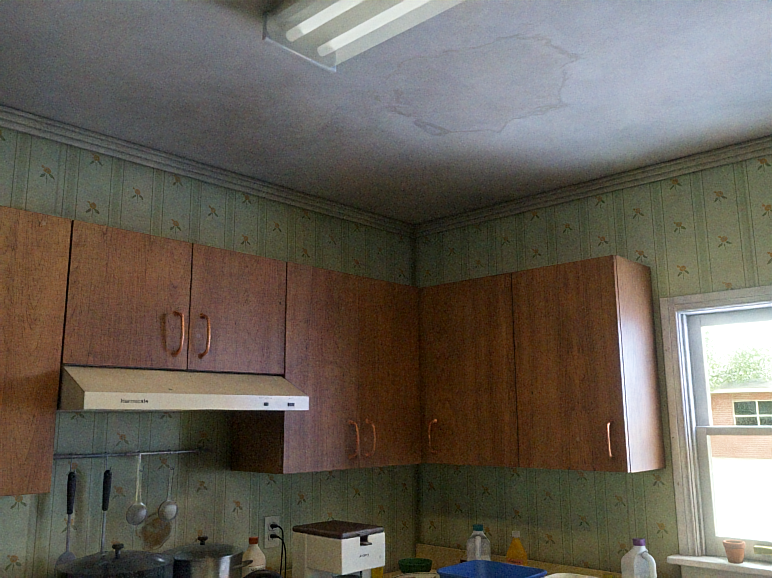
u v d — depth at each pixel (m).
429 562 3.104
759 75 2.021
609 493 2.718
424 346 3.044
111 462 2.310
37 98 2.127
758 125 2.369
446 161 2.677
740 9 1.692
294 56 1.893
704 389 2.607
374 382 2.806
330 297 2.693
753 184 2.507
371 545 2.290
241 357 2.360
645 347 2.591
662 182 2.736
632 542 2.633
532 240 3.106
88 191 2.374
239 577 2.251
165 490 2.434
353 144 2.504
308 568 2.299
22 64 1.923
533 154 2.614
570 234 2.981
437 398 2.953
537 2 1.656
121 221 2.447
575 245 2.958
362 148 2.542
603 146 2.542
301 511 2.848
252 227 2.857
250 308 2.413
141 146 2.495
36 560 2.106
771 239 2.443
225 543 2.577
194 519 2.499
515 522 2.981
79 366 2.036
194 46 1.838
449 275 3.401
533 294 2.701
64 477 2.196
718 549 2.468
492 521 3.058
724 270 2.536
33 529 2.111
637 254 2.767
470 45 1.845
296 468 2.466
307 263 3.048
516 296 2.752
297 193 3.004
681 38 1.819
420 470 3.366
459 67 1.960
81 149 2.376
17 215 1.896
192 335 2.236
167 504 2.432
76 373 1.920
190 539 2.478
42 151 2.280
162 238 2.204
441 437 2.912
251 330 2.404
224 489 2.603
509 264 3.173
